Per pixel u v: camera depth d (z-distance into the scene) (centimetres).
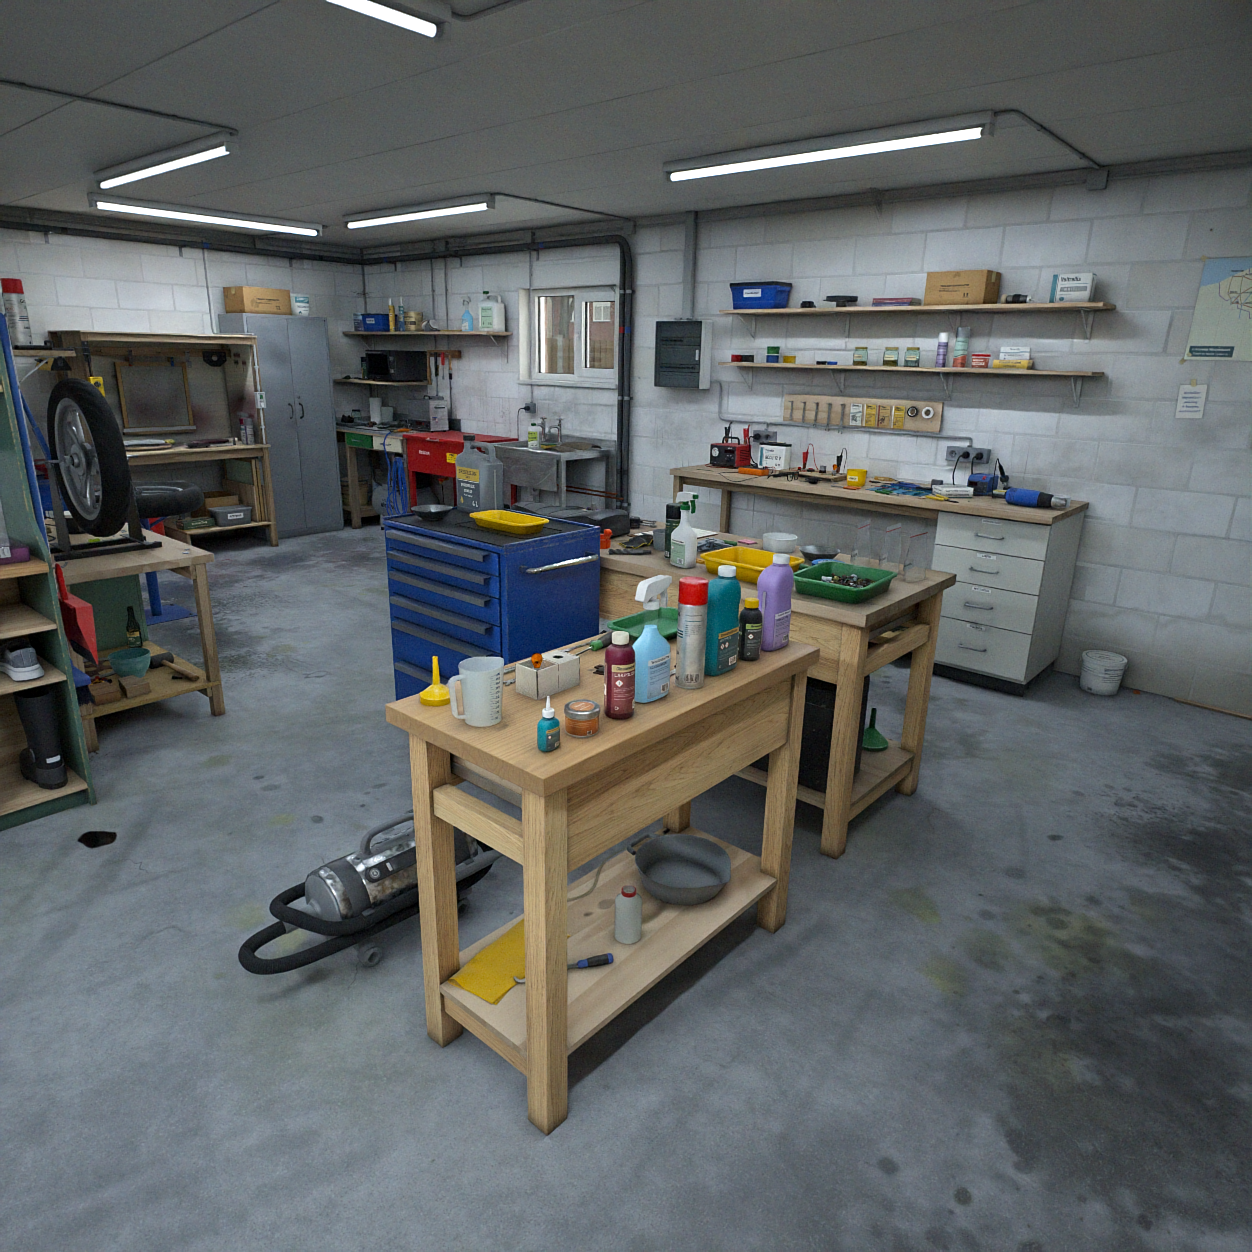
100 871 262.4
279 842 279.9
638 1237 156.9
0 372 261.3
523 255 640.6
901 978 224.3
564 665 186.3
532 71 277.3
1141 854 283.7
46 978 217.7
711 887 220.8
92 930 235.9
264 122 348.4
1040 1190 167.5
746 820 299.4
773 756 227.1
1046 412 429.0
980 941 239.3
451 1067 193.3
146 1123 177.8
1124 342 400.7
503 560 275.5
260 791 311.8
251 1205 161.3
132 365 633.2
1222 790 328.0
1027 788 326.3
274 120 344.0
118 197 525.9
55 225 595.5
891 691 419.2
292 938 234.5
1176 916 252.1
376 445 717.2
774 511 545.2
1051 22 228.5
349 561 653.3
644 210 537.2
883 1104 186.2
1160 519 406.4
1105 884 266.9
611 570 316.4
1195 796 322.9
